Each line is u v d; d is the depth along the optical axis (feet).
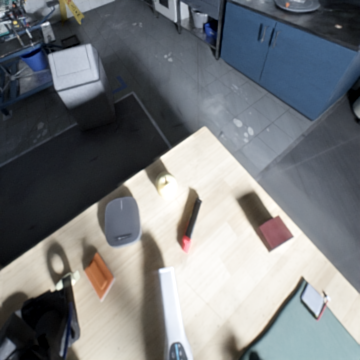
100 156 5.524
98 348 1.602
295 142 5.043
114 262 1.968
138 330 1.640
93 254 2.036
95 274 1.846
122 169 5.172
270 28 5.132
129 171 5.108
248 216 2.083
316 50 4.368
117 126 6.173
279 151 4.943
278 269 1.778
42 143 6.105
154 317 1.678
